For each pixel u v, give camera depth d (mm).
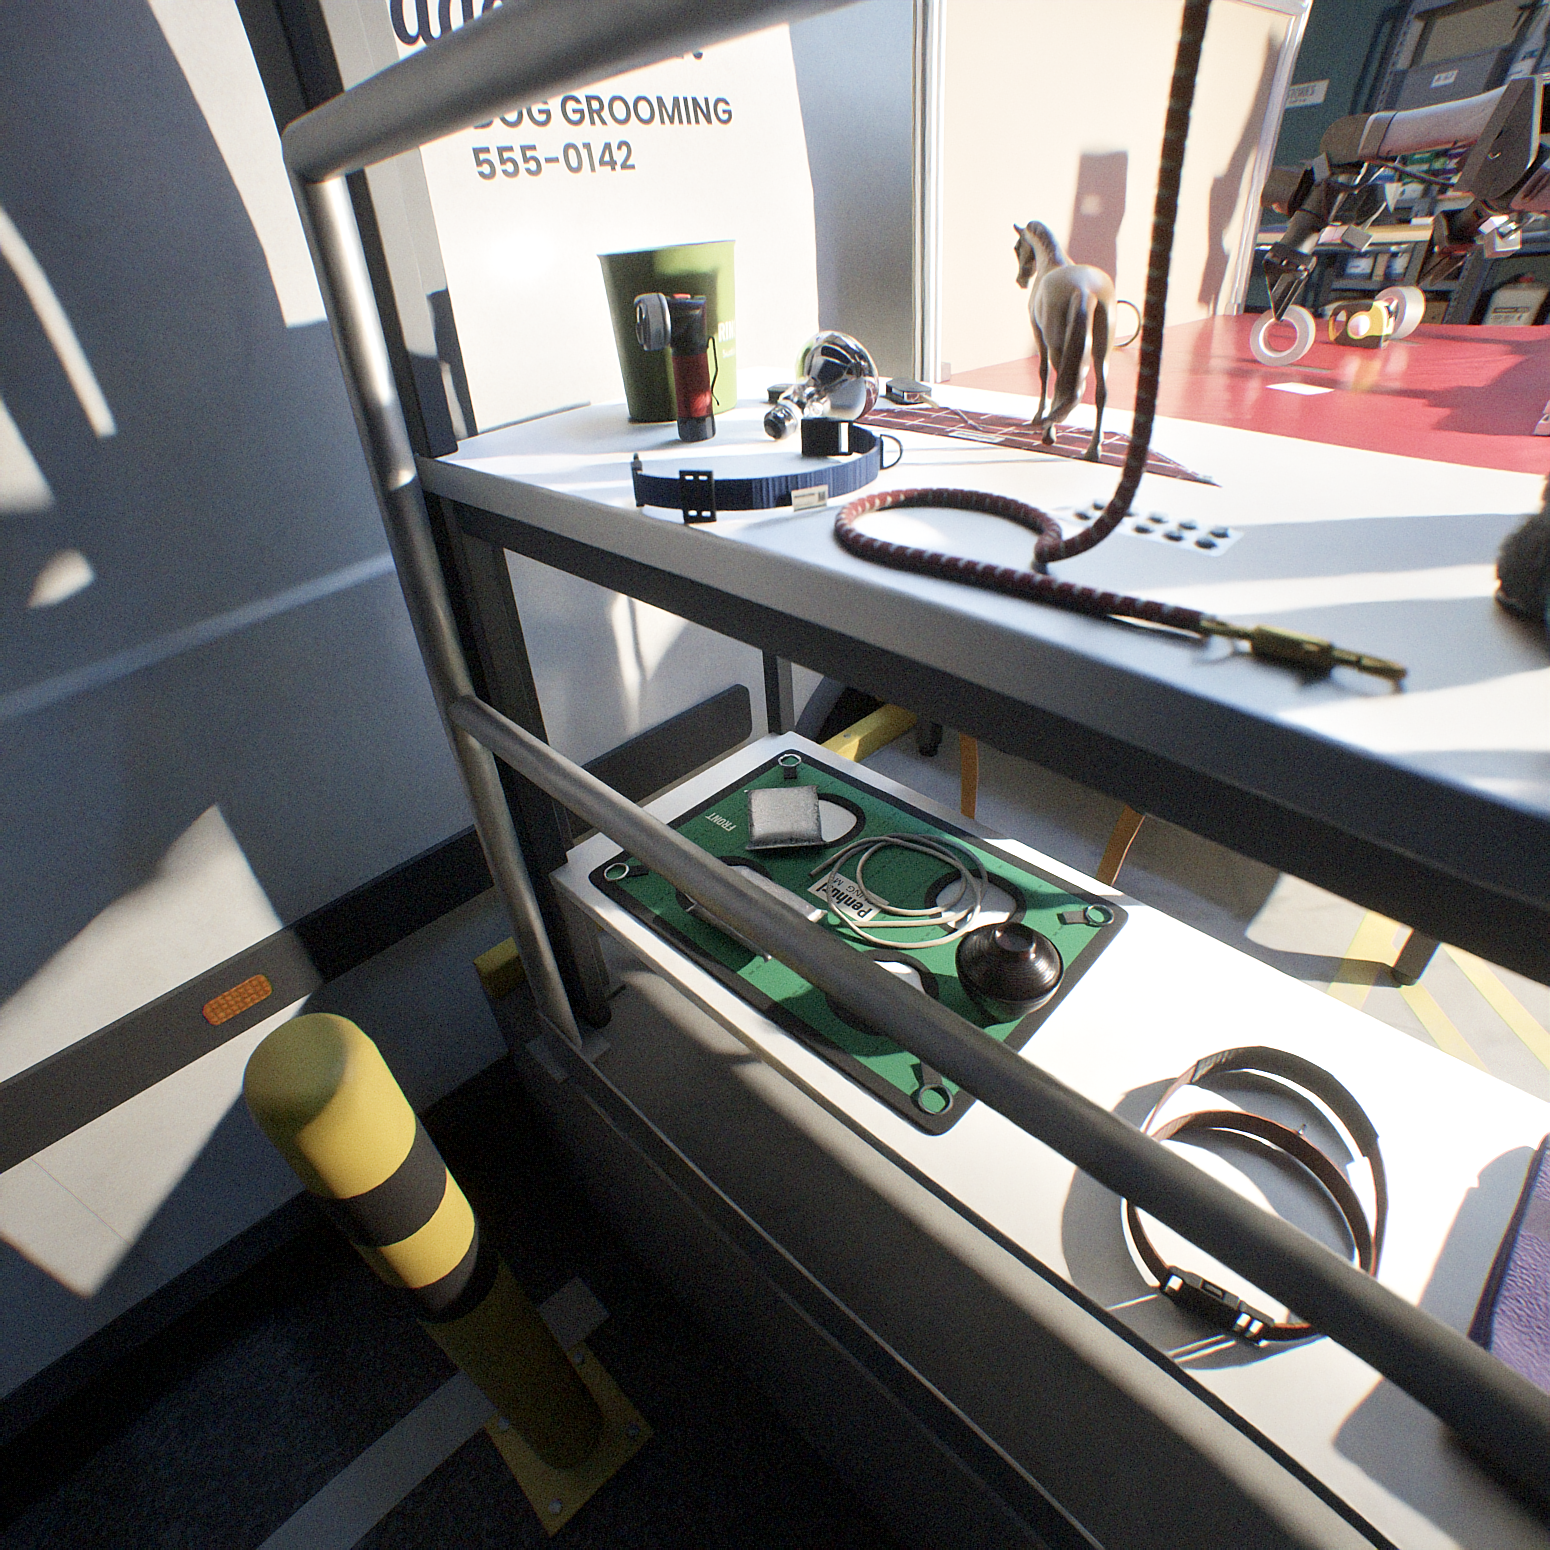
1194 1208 367
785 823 1030
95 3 650
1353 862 306
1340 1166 633
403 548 734
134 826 882
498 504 673
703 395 671
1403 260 4637
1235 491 511
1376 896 304
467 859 1219
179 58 689
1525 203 1014
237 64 715
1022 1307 836
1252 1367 525
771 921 548
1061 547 401
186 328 753
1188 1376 526
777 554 459
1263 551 426
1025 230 624
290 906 1058
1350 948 1189
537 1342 961
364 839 1103
